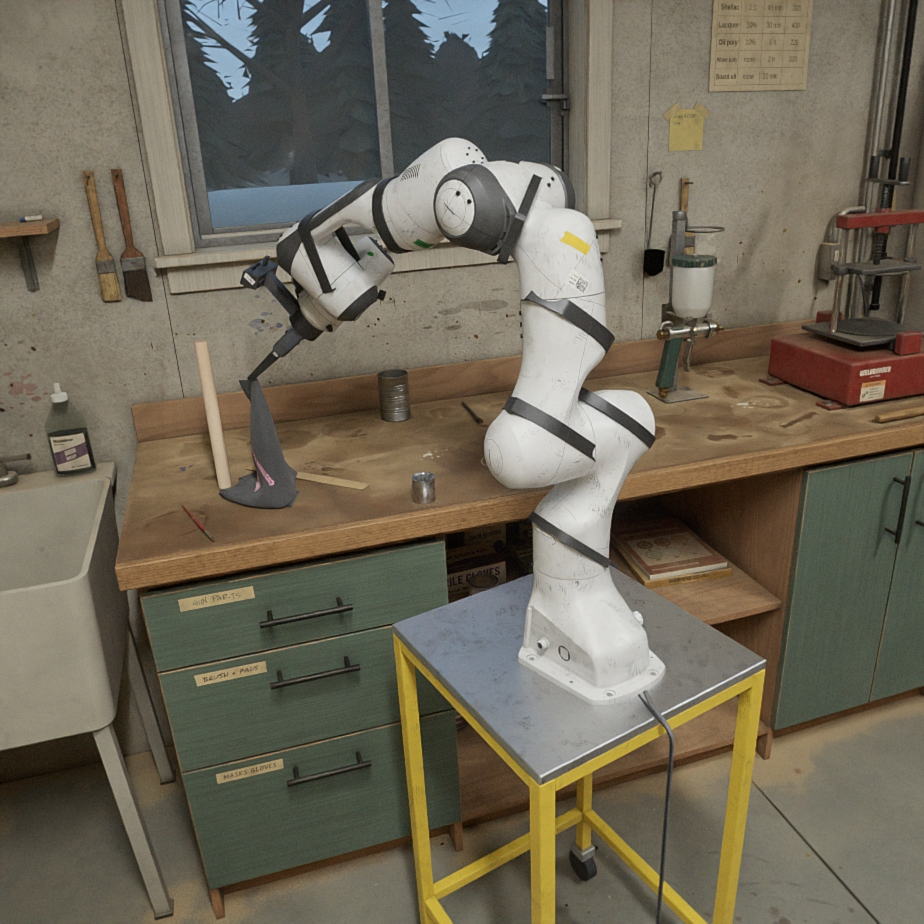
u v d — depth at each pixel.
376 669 1.575
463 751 1.997
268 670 1.503
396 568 1.510
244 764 1.559
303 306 1.426
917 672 2.099
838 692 2.027
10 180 1.639
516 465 1.019
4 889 1.787
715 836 1.845
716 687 1.109
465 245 1.018
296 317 1.447
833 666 1.986
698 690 1.102
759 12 1.994
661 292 2.188
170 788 2.065
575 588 1.123
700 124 2.052
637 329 2.205
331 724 1.588
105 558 1.603
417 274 1.968
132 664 1.938
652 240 2.126
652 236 2.122
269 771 1.582
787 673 1.942
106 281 1.748
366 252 1.371
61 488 1.775
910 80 2.194
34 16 1.554
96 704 1.472
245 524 1.449
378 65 1.864
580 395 1.071
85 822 1.967
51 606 1.366
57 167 1.657
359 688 1.578
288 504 1.512
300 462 1.720
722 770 2.037
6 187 1.641
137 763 2.155
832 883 1.709
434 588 1.550
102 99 1.639
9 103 1.592
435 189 1.086
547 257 0.987
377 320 1.978
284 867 1.679
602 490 1.093
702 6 1.948
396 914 1.696
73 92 1.619
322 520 1.450
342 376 2.000
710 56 1.997
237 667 1.480
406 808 1.723
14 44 1.560
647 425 1.095
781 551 1.865
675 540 2.124
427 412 1.995
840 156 2.210
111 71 1.627
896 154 2.216
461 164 1.070
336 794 1.653
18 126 1.611
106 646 1.505
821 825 1.856
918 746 2.074
